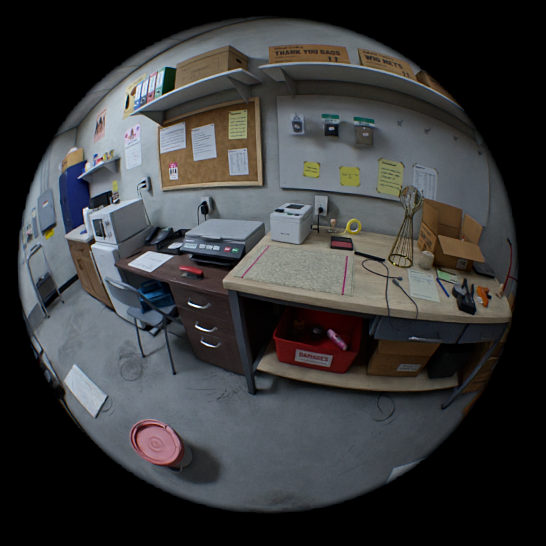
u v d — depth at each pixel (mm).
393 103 773
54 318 1646
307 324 1456
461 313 532
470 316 506
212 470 712
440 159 806
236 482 643
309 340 1378
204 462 761
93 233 1516
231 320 1106
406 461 527
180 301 1197
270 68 719
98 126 1489
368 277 793
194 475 645
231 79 824
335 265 876
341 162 1077
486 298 514
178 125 1261
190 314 1221
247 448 889
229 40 776
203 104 1144
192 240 1226
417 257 920
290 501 481
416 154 870
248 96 1038
